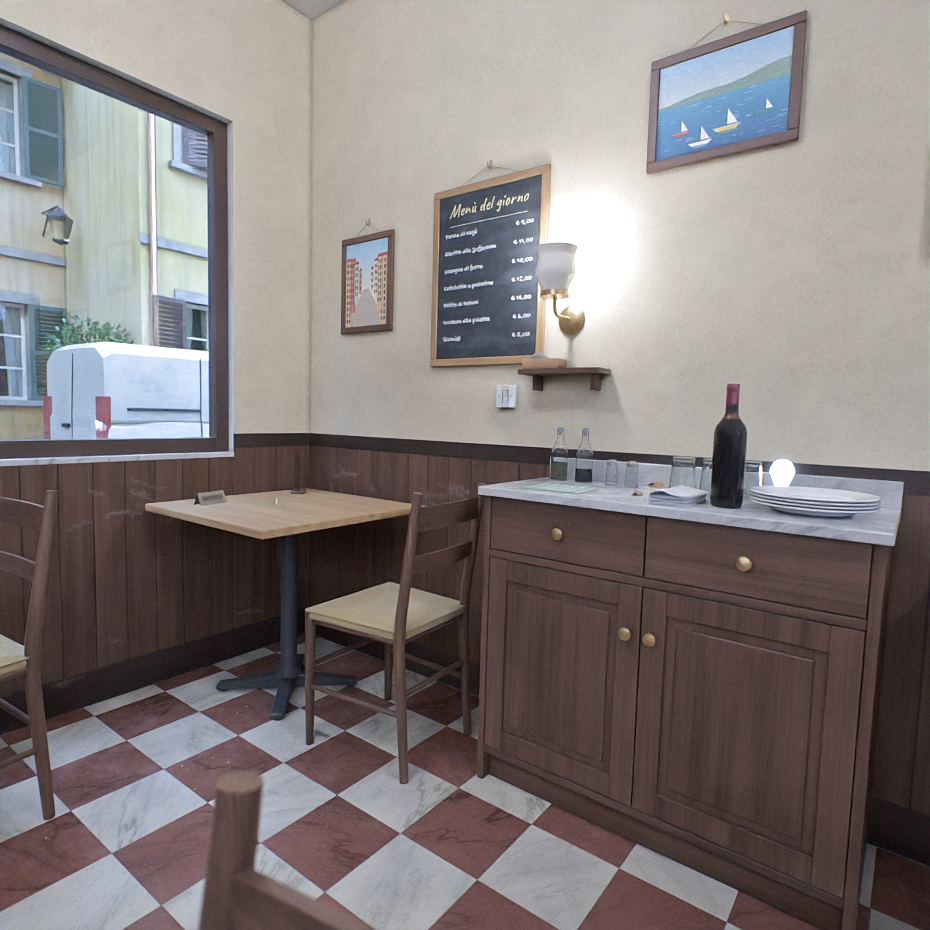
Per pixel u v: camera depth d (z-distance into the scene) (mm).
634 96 1875
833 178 1568
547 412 2114
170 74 2280
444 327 2360
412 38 2405
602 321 1975
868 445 1550
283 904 331
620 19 1890
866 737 1219
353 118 2629
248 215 2579
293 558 2334
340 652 2080
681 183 1801
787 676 1305
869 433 1547
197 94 2367
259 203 2616
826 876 1276
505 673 1766
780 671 1313
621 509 1491
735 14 1690
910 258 1479
